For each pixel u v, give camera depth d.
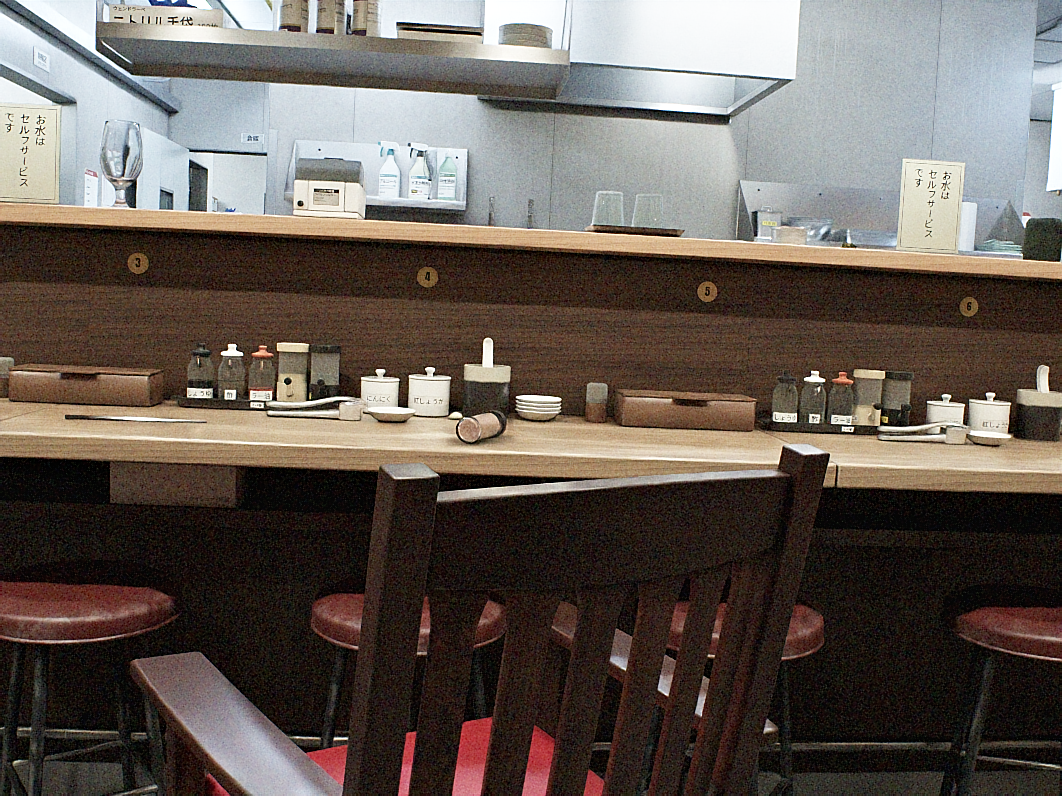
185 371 2.024
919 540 1.974
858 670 2.204
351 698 2.117
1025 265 2.013
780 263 2.049
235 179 10.401
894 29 4.747
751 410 1.965
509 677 0.850
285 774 0.929
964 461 1.700
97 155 5.741
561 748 0.896
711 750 1.046
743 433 1.939
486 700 2.141
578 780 0.918
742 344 2.111
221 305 2.017
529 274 2.061
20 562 2.032
